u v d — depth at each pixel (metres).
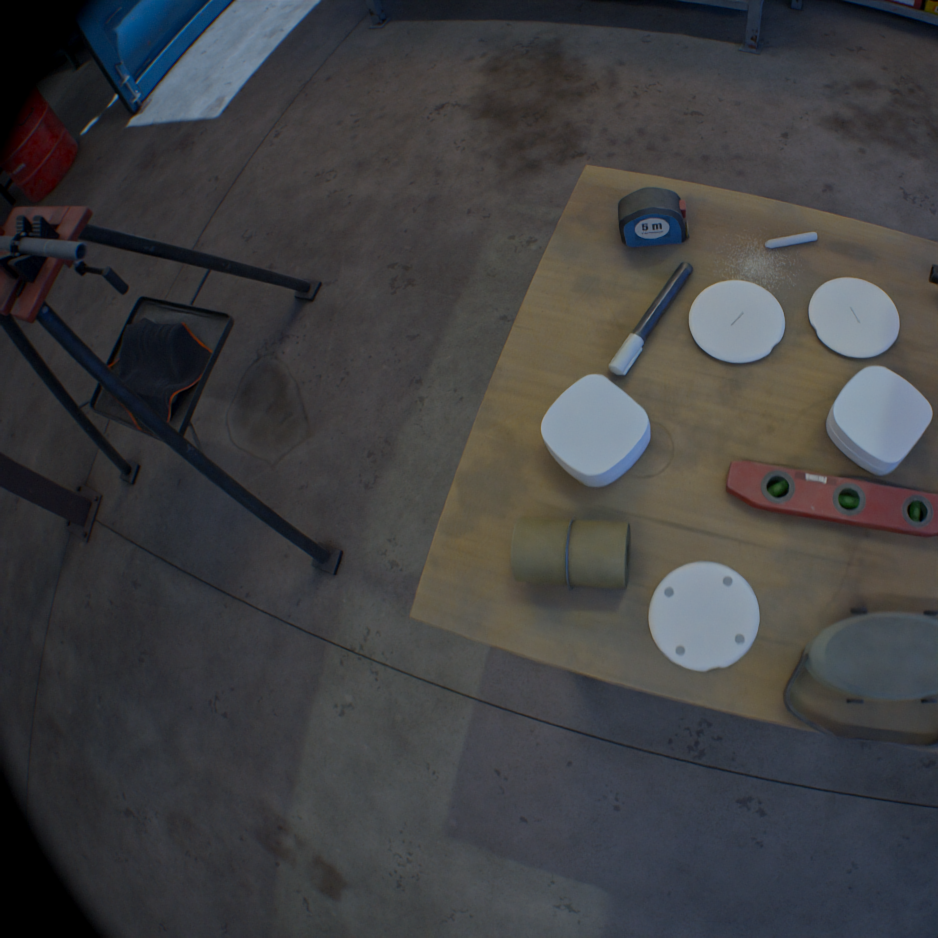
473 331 1.636
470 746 1.316
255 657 1.342
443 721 1.330
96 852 1.086
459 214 1.761
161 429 0.954
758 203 0.781
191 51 2.166
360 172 1.822
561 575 0.585
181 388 1.100
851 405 0.656
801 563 0.642
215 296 1.669
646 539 0.645
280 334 1.626
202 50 2.157
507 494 0.655
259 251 1.723
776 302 0.728
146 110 2.026
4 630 1.264
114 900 1.042
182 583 1.385
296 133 1.898
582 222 0.765
